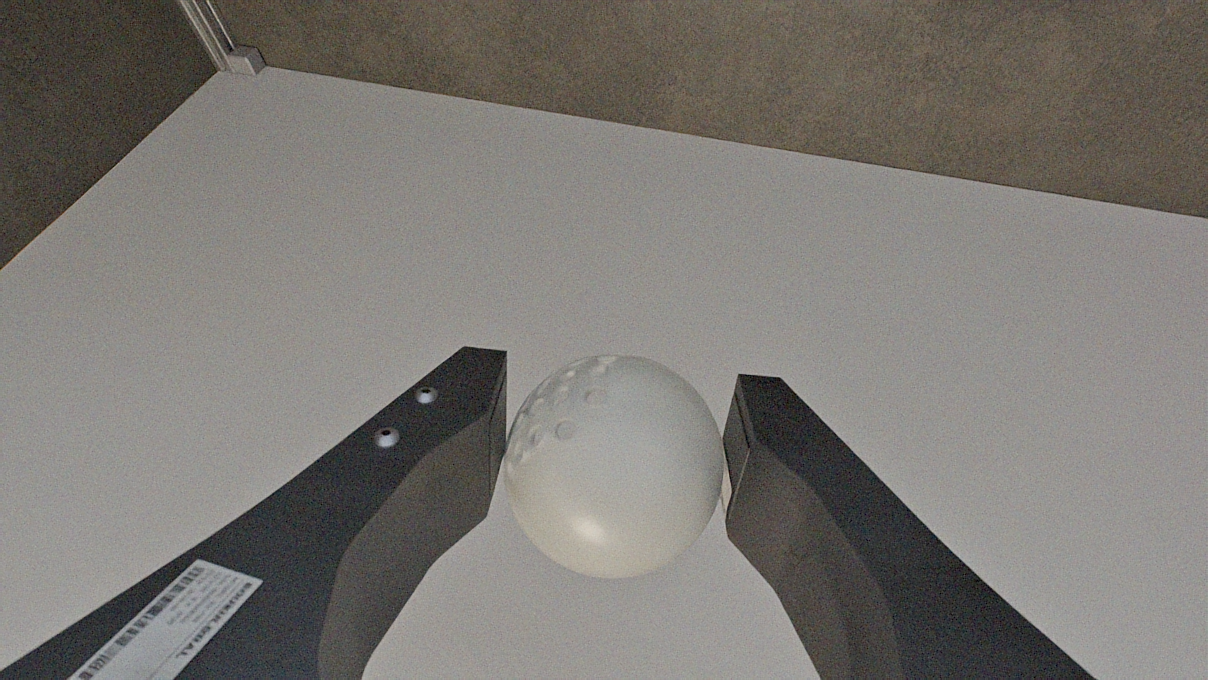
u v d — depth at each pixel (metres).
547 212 0.443
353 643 0.082
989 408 0.352
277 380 0.362
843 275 0.409
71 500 0.321
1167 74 0.371
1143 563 0.303
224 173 0.467
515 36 0.462
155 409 0.351
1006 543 0.308
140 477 0.328
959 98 0.415
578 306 0.394
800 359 0.371
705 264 0.414
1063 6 0.356
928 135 0.442
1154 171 0.421
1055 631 0.285
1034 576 0.299
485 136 0.492
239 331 0.383
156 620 0.065
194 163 0.473
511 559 0.304
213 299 0.397
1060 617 0.289
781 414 0.111
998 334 0.381
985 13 0.369
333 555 0.075
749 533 0.111
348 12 0.482
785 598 0.104
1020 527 0.313
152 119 0.494
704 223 0.436
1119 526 0.313
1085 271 0.411
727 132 0.483
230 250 0.421
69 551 0.306
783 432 0.106
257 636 0.065
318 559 0.074
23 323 0.386
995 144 0.435
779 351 0.374
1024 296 0.398
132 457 0.335
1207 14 0.341
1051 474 0.329
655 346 0.376
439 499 0.100
